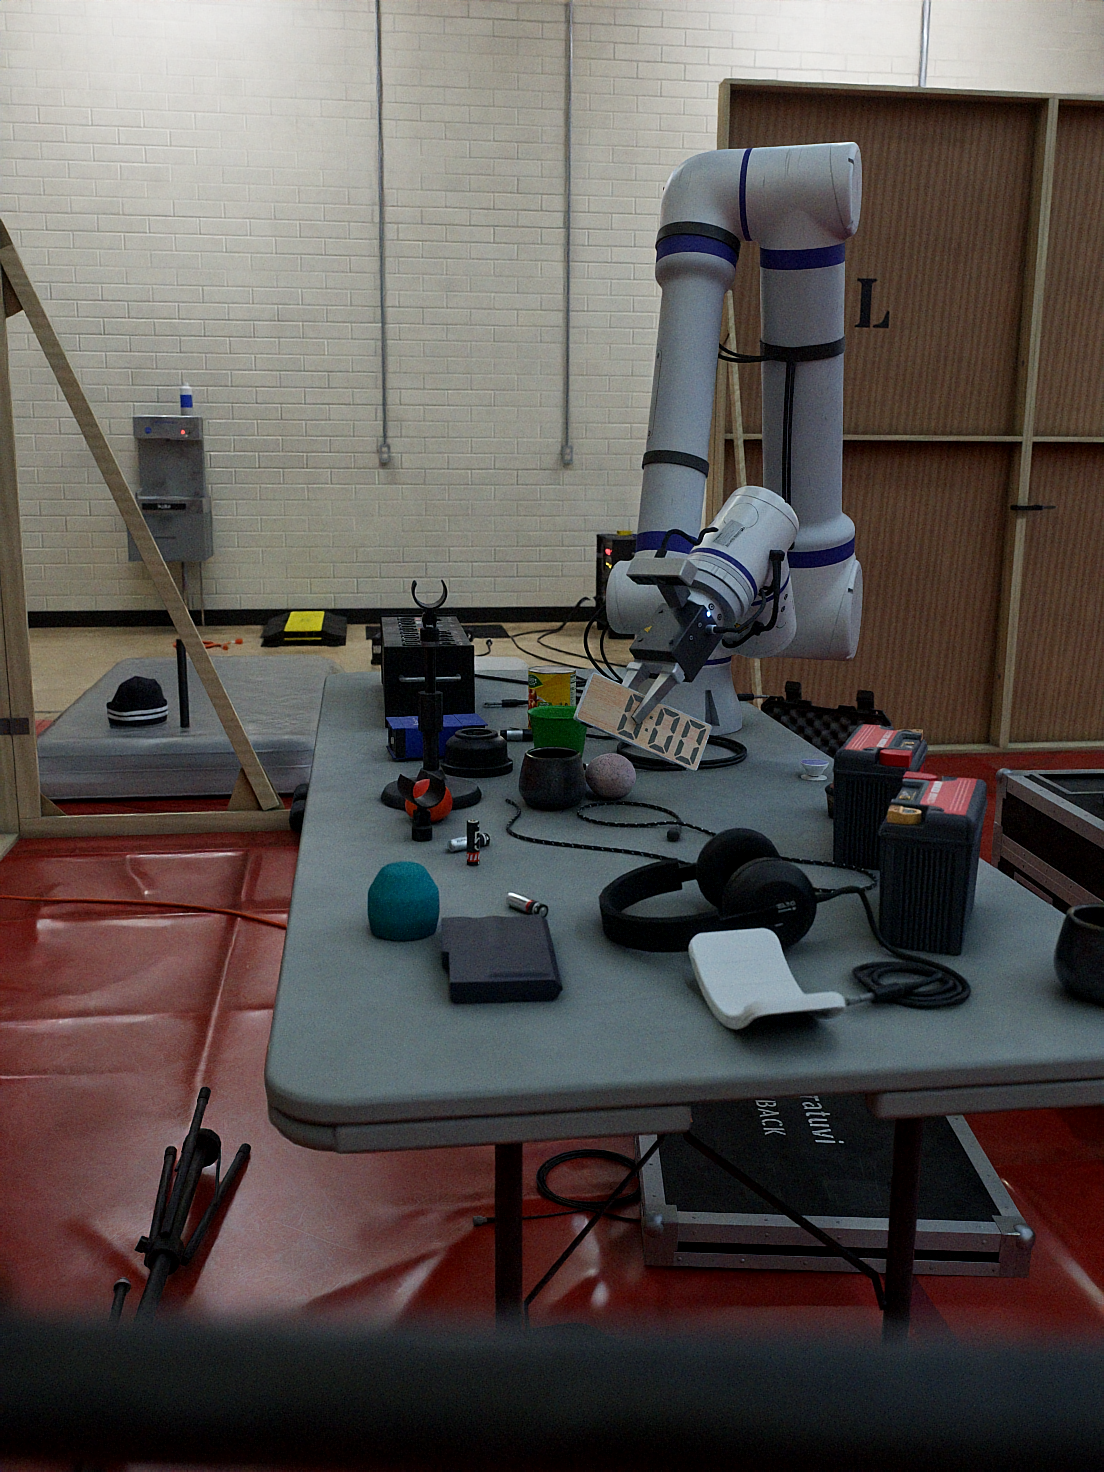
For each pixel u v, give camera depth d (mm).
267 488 8791
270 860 3926
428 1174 2248
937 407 5157
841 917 1324
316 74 8328
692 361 1837
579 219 8721
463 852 1524
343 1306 1903
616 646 8144
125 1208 2141
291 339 8624
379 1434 123
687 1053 1025
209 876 3777
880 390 5112
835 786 1467
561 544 9136
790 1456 122
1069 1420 122
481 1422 123
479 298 8734
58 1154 2301
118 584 8783
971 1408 123
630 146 8673
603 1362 126
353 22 8297
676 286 1854
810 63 8724
